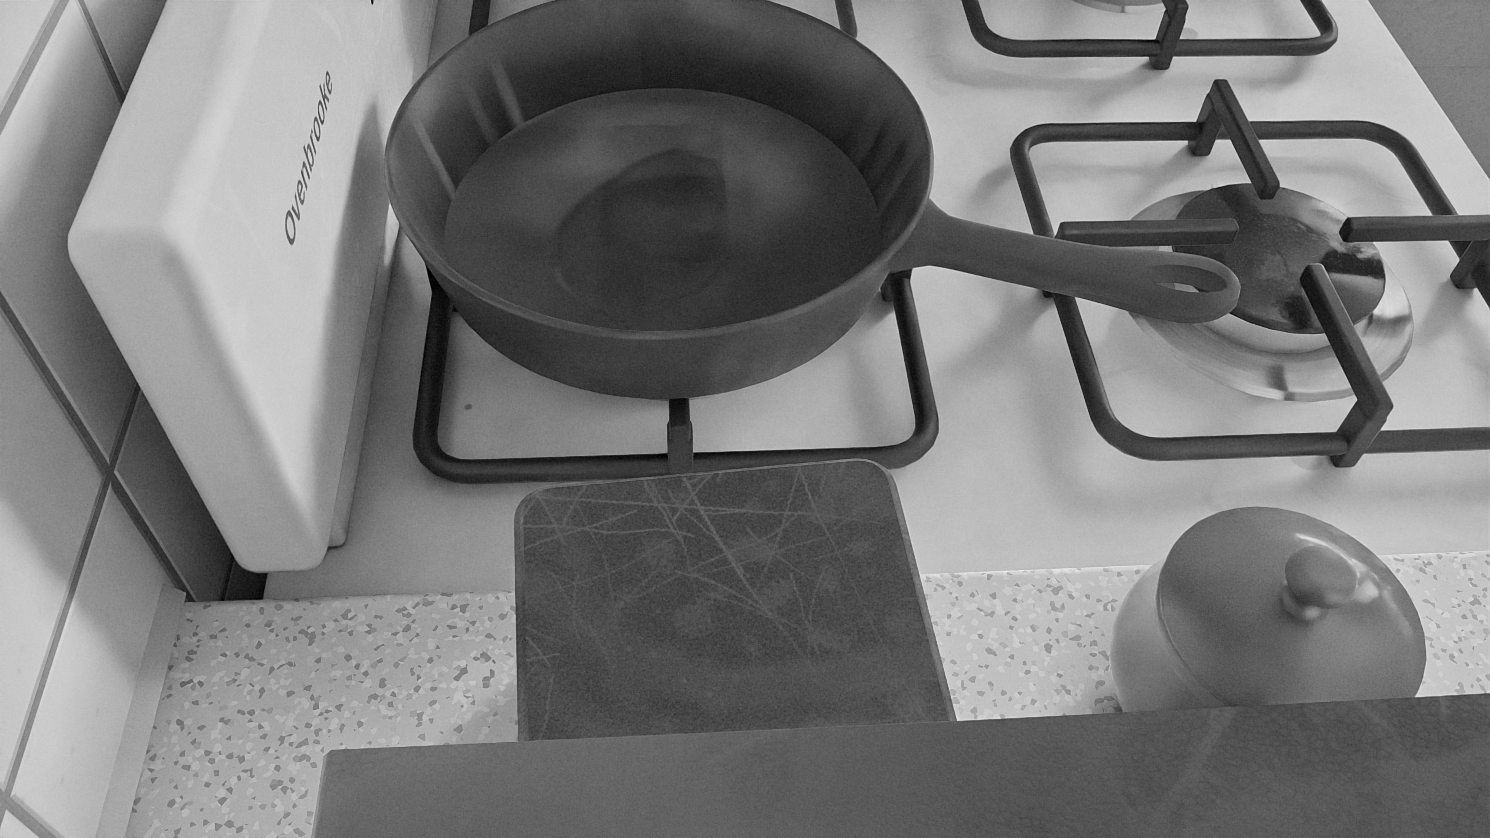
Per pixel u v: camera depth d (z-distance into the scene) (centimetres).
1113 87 67.6
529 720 31.0
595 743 10.8
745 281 50.3
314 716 40.4
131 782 38.6
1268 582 35.9
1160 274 44.2
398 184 47.0
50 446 35.1
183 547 44.5
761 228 52.3
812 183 54.3
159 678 40.9
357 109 49.0
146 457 41.6
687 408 46.7
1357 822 10.2
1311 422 52.8
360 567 46.6
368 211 50.4
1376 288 54.7
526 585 33.5
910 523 48.7
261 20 37.5
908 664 32.4
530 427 51.1
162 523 42.7
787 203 53.4
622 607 33.2
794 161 55.2
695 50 57.2
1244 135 58.6
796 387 53.0
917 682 32.1
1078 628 43.5
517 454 50.2
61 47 36.3
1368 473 51.1
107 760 37.9
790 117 57.2
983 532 48.6
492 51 53.7
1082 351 52.7
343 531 46.6
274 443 37.8
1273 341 54.2
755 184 54.1
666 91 58.1
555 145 55.3
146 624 41.1
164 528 42.9
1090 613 43.9
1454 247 58.6
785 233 52.2
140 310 32.2
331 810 10.3
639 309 49.0
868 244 51.9
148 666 40.8
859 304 46.7
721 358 44.0
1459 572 45.5
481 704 40.9
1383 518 49.7
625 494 35.6
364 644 42.1
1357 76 69.1
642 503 35.4
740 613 33.2
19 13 33.9
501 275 50.0
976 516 49.1
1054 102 66.5
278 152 38.7
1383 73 69.4
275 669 41.4
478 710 40.7
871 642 32.8
